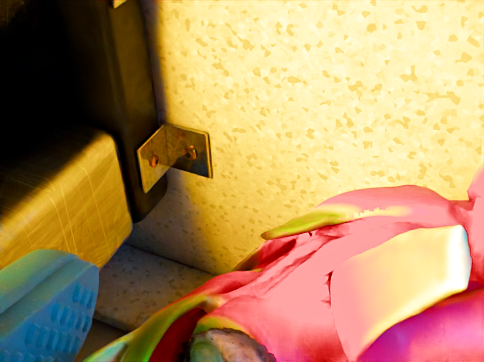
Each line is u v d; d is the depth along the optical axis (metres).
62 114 0.365
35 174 0.320
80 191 0.329
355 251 0.115
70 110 0.360
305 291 0.108
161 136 0.379
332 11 0.291
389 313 0.088
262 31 0.314
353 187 0.347
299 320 0.106
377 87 0.304
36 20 0.327
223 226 0.415
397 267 0.089
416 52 0.285
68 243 0.332
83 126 0.352
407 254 0.088
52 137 0.344
